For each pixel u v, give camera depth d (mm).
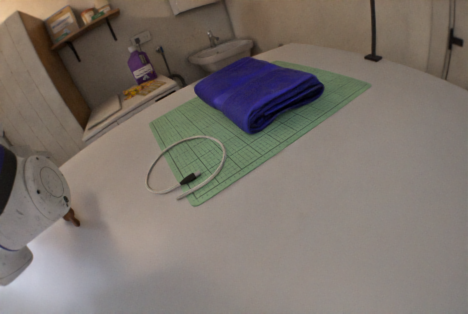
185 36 1432
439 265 147
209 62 1314
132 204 389
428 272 150
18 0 542
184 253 281
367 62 608
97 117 947
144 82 1202
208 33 1434
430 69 509
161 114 688
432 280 140
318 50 807
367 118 386
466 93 337
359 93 461
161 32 1318
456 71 407
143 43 1294
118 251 308
